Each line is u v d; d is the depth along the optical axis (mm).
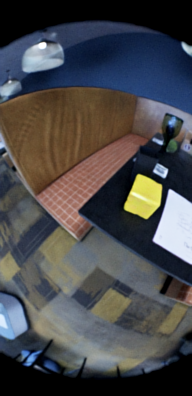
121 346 299
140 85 903
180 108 764
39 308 555
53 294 674
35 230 1045
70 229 633
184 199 402
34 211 1185
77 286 744
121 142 1341
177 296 402
